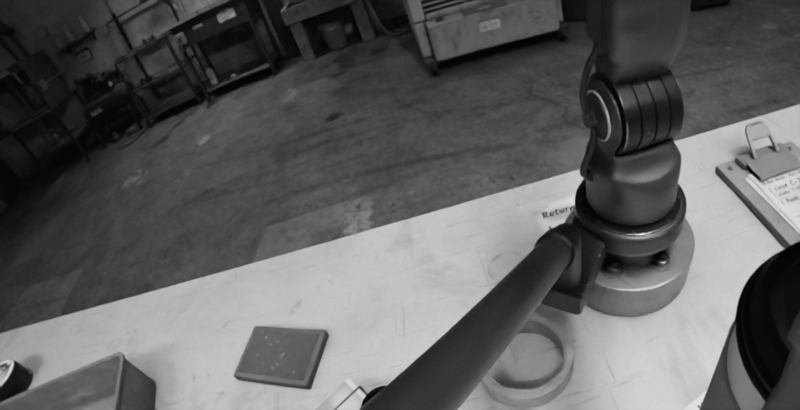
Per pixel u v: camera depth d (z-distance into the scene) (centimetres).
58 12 386.8
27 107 432.6
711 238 44.8
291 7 385.7
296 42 412.8
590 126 33.7
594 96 32.6
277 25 432.7
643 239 36.2
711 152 54.9
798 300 8.9
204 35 389.8
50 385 46.3
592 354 39.9
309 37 422.0
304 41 412.9
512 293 21.9
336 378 46.2
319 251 63.0
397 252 58.5
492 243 54.9
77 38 392.9
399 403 13.7
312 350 48.3
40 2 376.7
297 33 406.7
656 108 30.2
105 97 426.1
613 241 37.7
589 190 39.2
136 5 380.3
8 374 55.0
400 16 456.9
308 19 439.2
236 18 384.6
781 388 6.9
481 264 52.8
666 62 28.9
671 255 39.9
